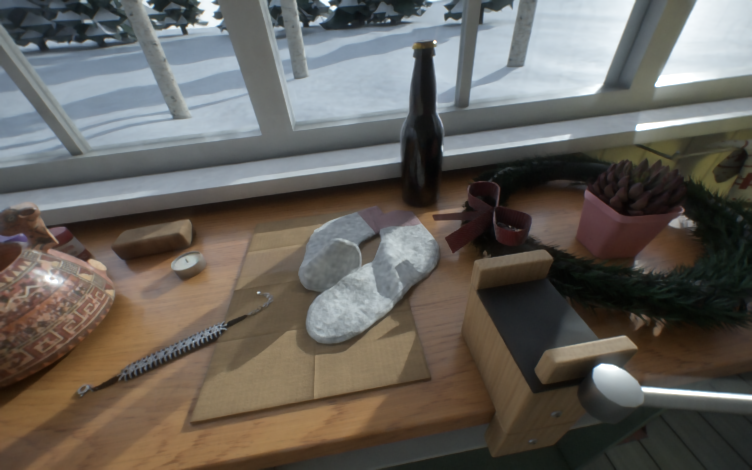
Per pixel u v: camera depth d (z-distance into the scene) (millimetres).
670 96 606
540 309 206
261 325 305
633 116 586
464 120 573
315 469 499
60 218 472
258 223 472
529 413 187
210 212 514
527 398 173
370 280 332
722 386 935
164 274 388
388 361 261
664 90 596
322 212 483
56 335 275
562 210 433
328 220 456
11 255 317
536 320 199
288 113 518
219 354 281
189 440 226
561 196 463
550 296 215
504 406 207
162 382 266
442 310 305
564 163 459
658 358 248
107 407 252
